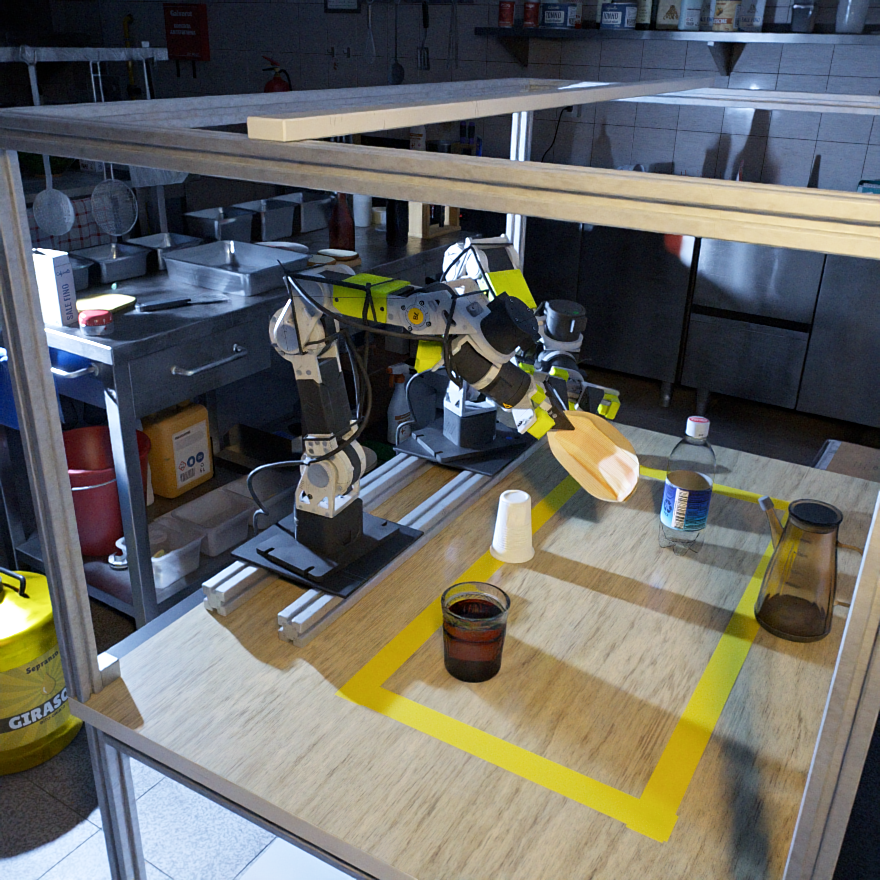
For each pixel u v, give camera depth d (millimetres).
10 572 1932
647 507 1565
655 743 1042
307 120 667
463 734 1047
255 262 2459
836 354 3389
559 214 564
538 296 3994
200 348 2088
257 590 1293
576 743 1038
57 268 1915
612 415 1344
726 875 880
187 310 2091
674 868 886
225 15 5296
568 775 993
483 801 957
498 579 1347
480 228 4075
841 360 3386
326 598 1220
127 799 1168
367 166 623
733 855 902
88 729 1114
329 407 1230
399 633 1219
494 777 988
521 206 575
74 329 1940
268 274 2231
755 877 879
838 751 601
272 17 5119
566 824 932
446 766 1001
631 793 972
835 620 1273
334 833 914
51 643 1897
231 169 684
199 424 2670
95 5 5841
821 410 3487
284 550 1302
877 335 3289
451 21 4466
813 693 1129
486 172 579
